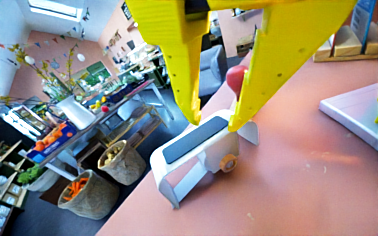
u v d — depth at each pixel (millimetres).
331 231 60
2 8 3270
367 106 88
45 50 6296
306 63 190
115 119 3383
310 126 112
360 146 81
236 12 2489
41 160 1022
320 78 152
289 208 77
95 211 1069
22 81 5860
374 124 77
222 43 3863
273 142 117
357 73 130
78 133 1190
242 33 2851
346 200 66
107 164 1111
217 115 110
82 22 5492
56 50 6624
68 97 1122
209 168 109
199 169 116
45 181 1298
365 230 53
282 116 135
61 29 6061
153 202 121
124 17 4877
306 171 87
